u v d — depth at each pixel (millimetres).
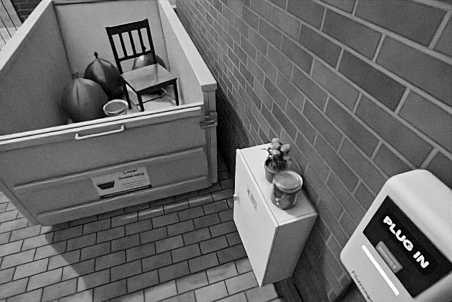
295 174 998
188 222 1987
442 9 457
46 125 2239
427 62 500
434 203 467
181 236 1901
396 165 616
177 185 1951
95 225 1967
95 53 2823
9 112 1720
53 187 1652
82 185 1713
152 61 2996
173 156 1753
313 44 827
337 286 978
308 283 1219
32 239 1884
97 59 2860
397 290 552
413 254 490
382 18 573
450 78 467
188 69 1954
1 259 1778
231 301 1583
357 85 684
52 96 2503
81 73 3298
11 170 1485
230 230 1936
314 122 912
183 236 1901
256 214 1165
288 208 1012
